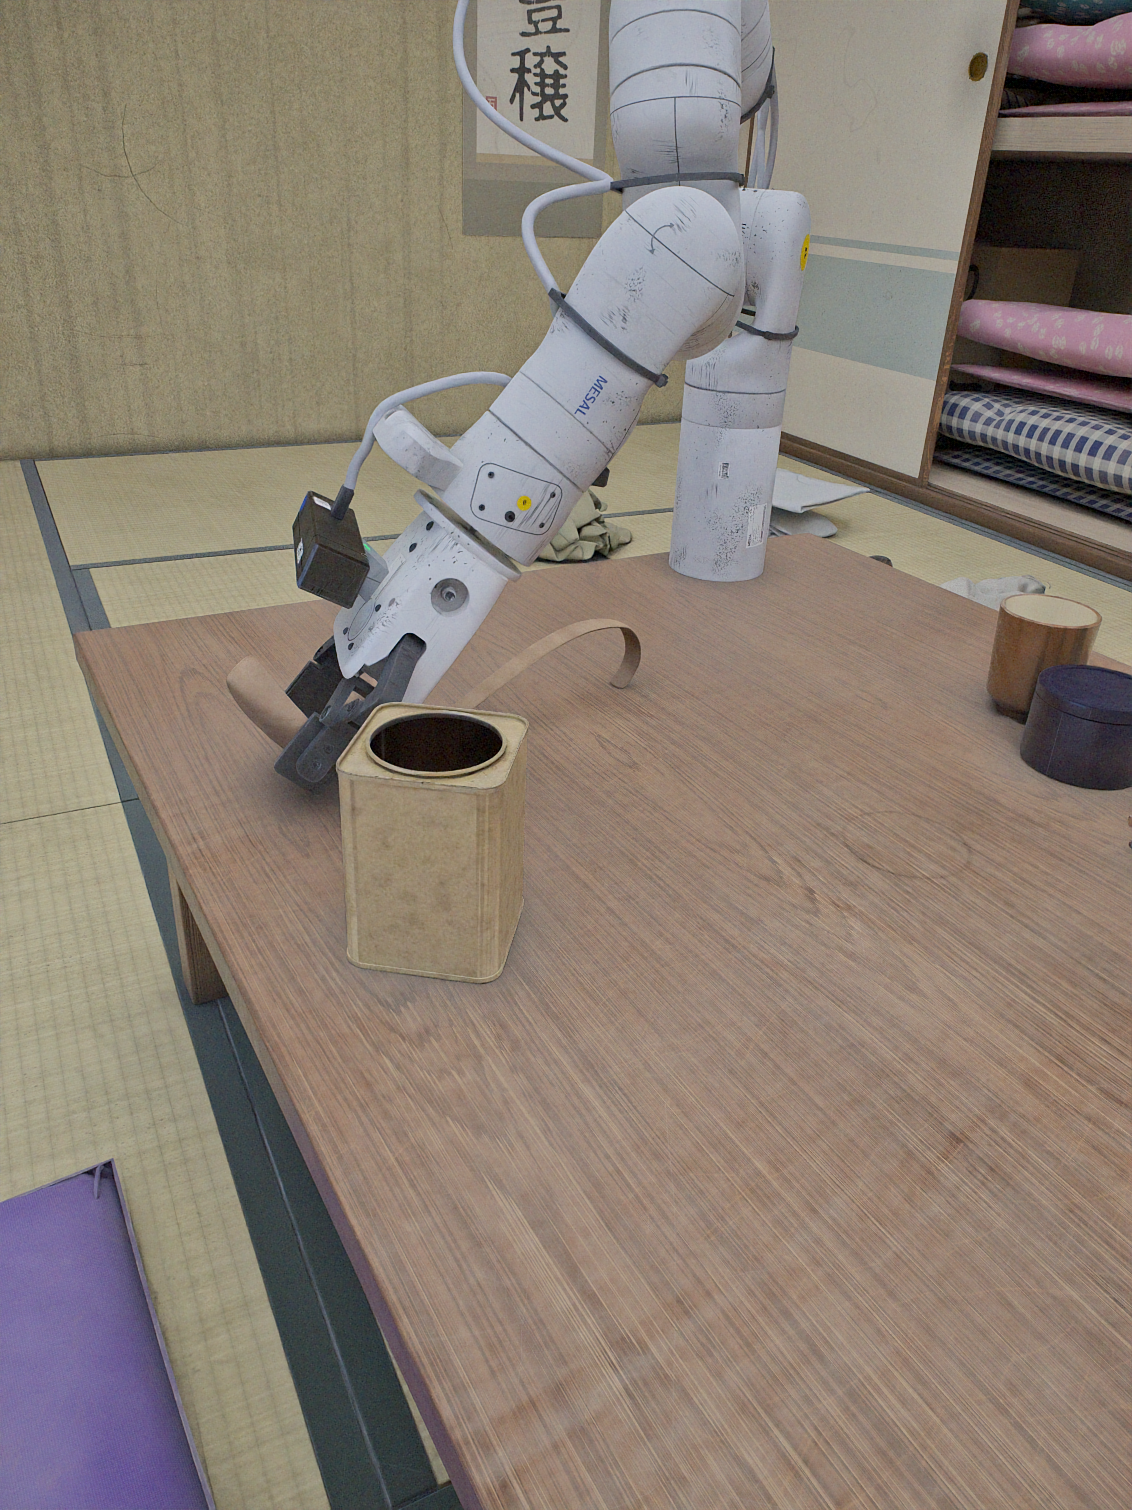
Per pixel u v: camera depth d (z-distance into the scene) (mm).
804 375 2977
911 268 2582
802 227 936
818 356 2916
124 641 872
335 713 612
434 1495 640
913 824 678
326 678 696
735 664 887
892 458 2741
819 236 2835
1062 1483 337
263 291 2734
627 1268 396
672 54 569
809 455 2990
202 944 970
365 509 2409
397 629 603
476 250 2922
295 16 2521
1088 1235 417
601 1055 490
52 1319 666
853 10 2605
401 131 2720
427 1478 648
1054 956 568
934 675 885
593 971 541
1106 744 712
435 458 578
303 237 2723
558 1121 455
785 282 943
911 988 540
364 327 2878
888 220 2620
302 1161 847
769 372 981
